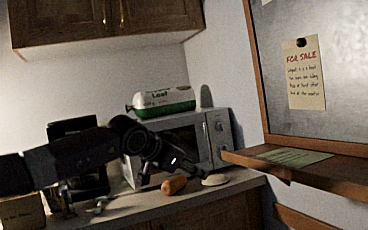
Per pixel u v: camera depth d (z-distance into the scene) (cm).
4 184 40.9
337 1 66.3
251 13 99.7
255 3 96.8
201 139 123.0
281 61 90.5
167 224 102.7
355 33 63.6
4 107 132.0
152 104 131.8
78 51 137.0
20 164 43.2
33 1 109.2
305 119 85.0
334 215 80.8
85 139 51.6
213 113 124.9
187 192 106.4
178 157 65.7
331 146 76.0
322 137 79.7
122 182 133.3
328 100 75.4
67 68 143.0
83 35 116.5
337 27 68.1
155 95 133.0
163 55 161.1
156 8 127.9
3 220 83.6
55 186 101.2
